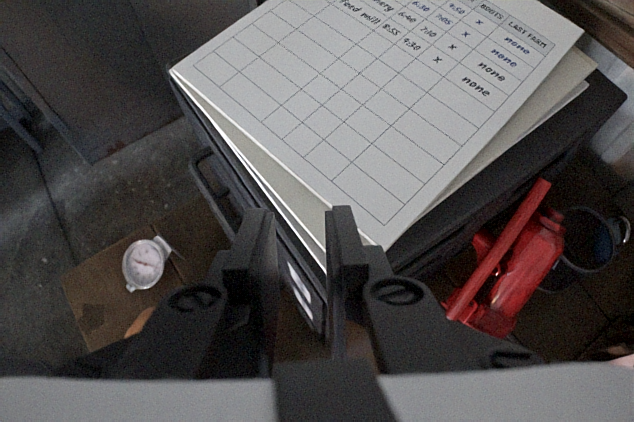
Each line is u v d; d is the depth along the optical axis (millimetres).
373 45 327
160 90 1423
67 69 1146
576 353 489
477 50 323
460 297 424
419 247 295
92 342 516
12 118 1343
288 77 316
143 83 1358
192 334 65
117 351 70
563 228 418
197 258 557
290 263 317
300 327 516
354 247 87
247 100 309
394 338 62
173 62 371
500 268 415
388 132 294
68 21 1031
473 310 429
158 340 63
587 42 527
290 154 289
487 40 327
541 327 505
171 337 64
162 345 62
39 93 1153
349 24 337
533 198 381
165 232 573
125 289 543
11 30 954
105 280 548
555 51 322
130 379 54
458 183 283
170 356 60
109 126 1416
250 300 82
